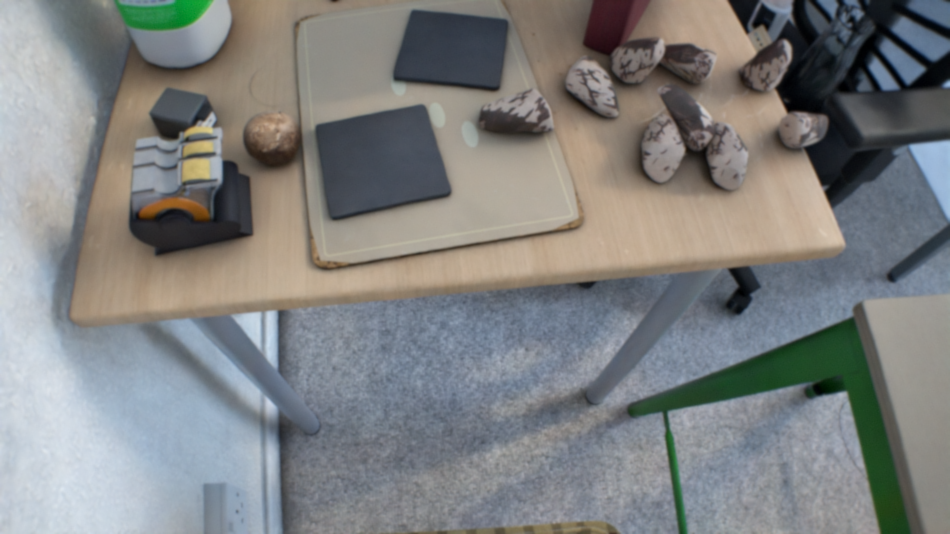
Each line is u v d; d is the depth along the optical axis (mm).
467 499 1095
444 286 467
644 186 512
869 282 1337
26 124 420
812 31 1054
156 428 627
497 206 491
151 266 460
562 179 506
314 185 494
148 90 543
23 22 413
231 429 895
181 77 551
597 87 528
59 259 464
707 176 521
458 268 470
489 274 469
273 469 1056
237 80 550
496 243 481
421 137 512
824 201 517
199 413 768
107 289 449
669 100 507
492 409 1174
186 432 714
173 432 673
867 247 1382
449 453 1132
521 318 1260
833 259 1361
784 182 524
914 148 1245
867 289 1328
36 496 391
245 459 944
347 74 550
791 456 1146
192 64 545
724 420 1178
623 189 510
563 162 514
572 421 1169
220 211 452
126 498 532
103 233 471
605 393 1105
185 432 710
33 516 384
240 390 968
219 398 858
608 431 1162
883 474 530
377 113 522
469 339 1235
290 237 476
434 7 597
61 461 432
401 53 557
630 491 1111
